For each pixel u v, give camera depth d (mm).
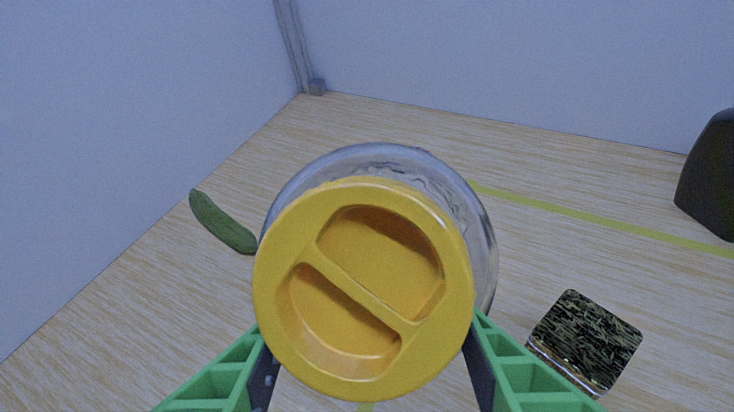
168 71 527
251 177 625
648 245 440
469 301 101
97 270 520
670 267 417
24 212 425
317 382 106
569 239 460
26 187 420
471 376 120
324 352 116
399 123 673
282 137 692
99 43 442
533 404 89
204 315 456
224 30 589
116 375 418
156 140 542
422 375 103
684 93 476
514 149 585
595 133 571
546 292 417
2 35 367
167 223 576
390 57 654
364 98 747
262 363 111
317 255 106
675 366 350
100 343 449
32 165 419
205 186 625
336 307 120
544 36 509
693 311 382
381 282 118
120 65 470
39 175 428
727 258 415
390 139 645
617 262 430
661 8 427
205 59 574
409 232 117
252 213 566
